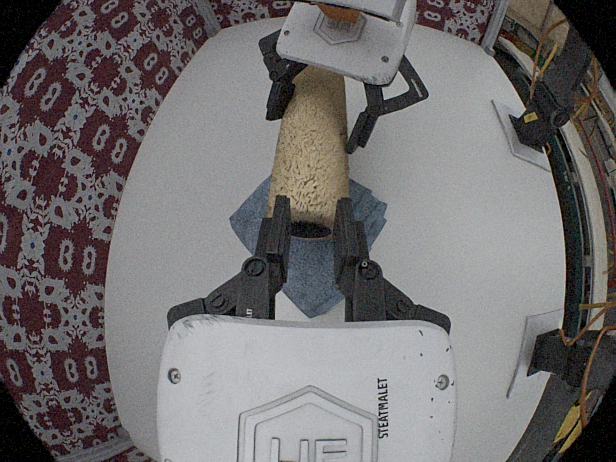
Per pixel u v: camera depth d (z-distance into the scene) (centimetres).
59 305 18.7
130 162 36.6
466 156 28.7
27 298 10.9
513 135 27.4
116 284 31.3
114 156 31.6
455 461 16.2
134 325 29.1
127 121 32.4
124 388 26.3
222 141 34.4
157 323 28.7
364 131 17.5
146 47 27.8
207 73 41.1
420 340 5.9
